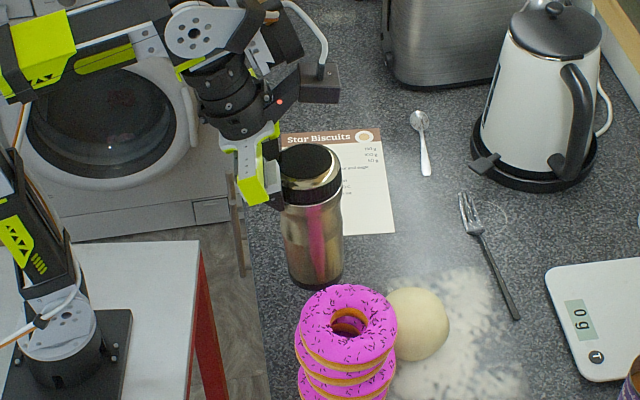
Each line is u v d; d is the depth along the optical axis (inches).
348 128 54.35
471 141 52.22
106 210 92.91
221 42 33.46
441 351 43.35
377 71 57.99
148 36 32.44
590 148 51.67
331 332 37.59
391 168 51.93
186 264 49.56
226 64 34.54
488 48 54.59
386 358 38.99
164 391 44.12
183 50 33.13
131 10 33.03
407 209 49.72
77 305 40.65
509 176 50.01
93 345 43.20
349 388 39.01
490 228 48.61
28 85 31.82
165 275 49.07
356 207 49.88
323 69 35.77
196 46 33.20
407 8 52.45
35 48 32.05
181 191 92.74
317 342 37.18
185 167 90.46
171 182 91.61
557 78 45.75
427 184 50.98
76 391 43.56
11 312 47.64
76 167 86.74
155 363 45.24
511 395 41.62
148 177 88.03
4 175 34.72
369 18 61.93
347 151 52.95
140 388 44.27
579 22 46.35
